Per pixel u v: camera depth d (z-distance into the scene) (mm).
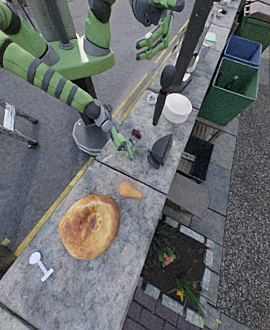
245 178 1727
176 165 640
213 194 1578
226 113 1272
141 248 471
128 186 503
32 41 628
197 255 1214
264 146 2006
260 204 1588
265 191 1671
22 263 426
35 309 385
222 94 1148
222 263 1282
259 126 2193
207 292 1174
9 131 1339
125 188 495
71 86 422
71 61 753
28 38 618
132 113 770
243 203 1571
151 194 561
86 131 1496
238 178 1716
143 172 604
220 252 1317
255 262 1317
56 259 438
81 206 470
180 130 746
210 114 1349
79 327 378
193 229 1381
